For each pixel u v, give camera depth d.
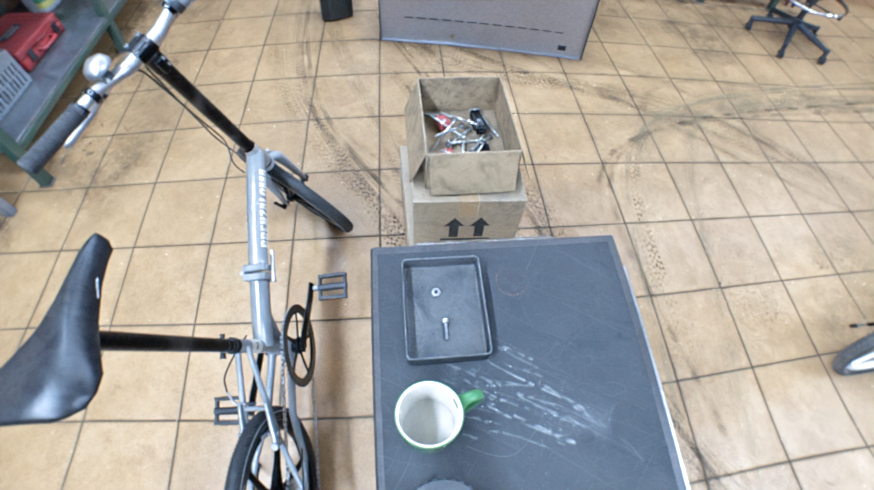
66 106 2.054
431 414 0.572
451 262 0.695
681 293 1.631
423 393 0.548
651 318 1.567
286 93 2.149
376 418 0.572
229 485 0.790
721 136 2.169
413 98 1.217
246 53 2.336
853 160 2.156
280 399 1.343
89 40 2.012
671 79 2.419
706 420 1.357
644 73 2.427
